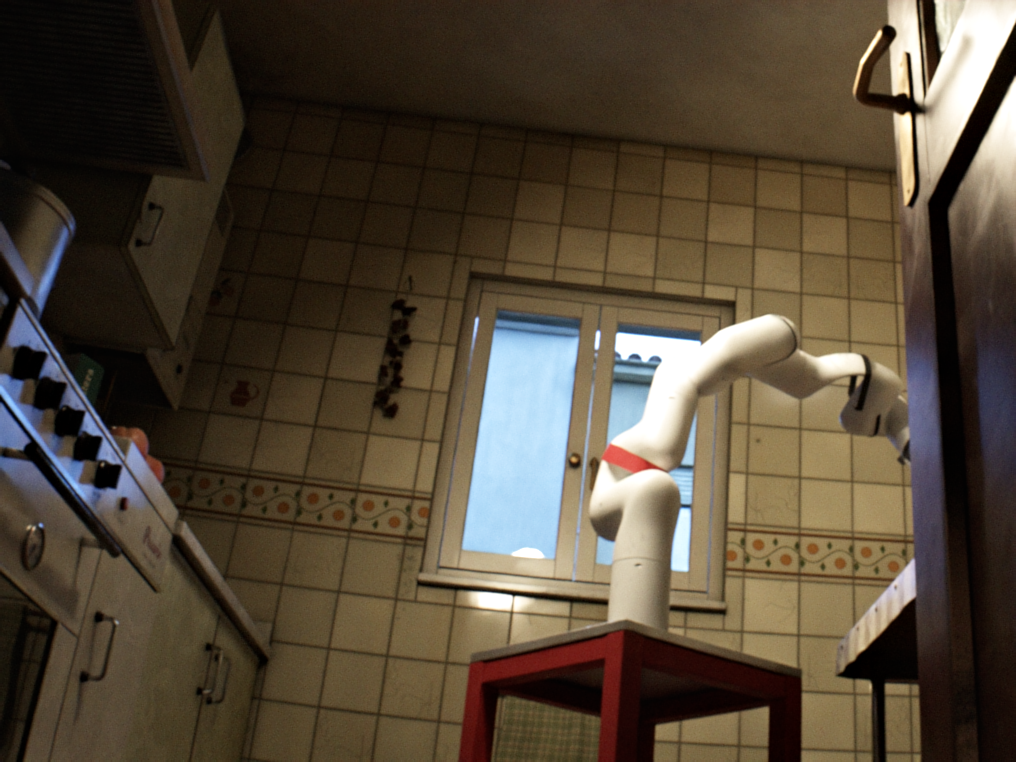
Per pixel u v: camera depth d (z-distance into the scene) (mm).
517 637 3037
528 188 3872
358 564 3073
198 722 2350
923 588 1092
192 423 3209
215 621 2457
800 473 3455
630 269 3761
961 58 1200
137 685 1931
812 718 3039
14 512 1438
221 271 3502
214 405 3253
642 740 1948
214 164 3009
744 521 3339
